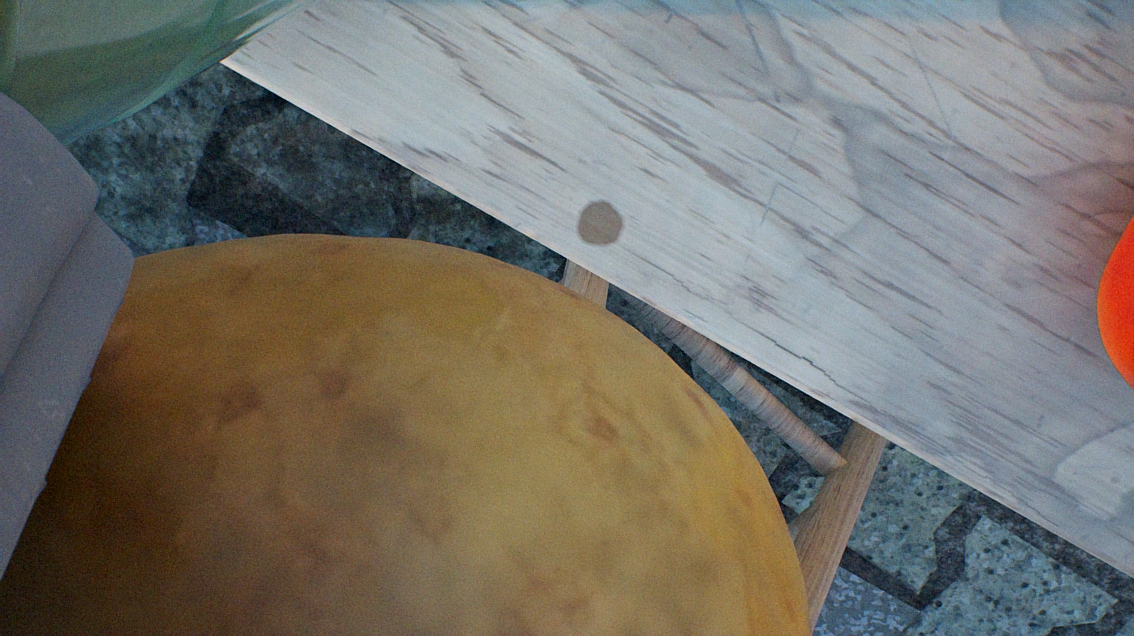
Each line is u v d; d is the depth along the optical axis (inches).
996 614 47.95
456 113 11.92
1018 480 12.54
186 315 3.15
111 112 6.90
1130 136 11.19
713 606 3.05
